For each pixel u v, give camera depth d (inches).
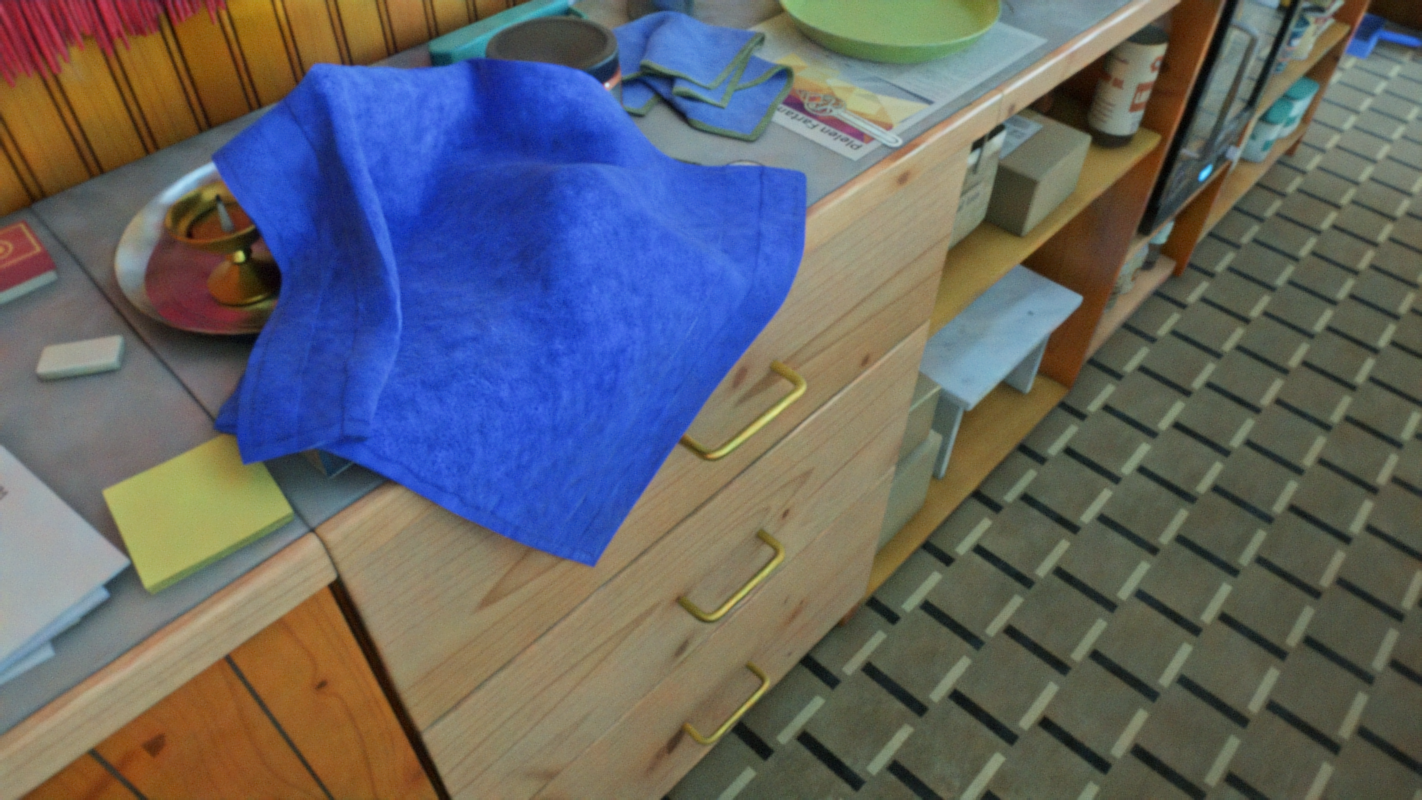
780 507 37.84
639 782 42.70
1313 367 73.90
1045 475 66.04
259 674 20.40
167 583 18.01
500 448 21.17
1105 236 62.07
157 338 22.95
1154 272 79.74
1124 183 59.12
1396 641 56.95
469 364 21.05
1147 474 66.17
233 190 22.10
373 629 22.59
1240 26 51.58
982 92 31.74
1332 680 55.17
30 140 26.18
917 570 60.55
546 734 32.79
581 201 22.51
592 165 23.29
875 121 30.21
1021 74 32.57
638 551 30.71
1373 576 60.28
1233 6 50.84
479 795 31.42
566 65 25.27
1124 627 57.72
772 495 36.58
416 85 24.25
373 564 21.36
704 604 37.25
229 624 18.10
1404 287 81.12
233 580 18.28
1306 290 80.58
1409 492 65.15
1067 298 64.17
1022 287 64.92
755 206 26.50
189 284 24.21
